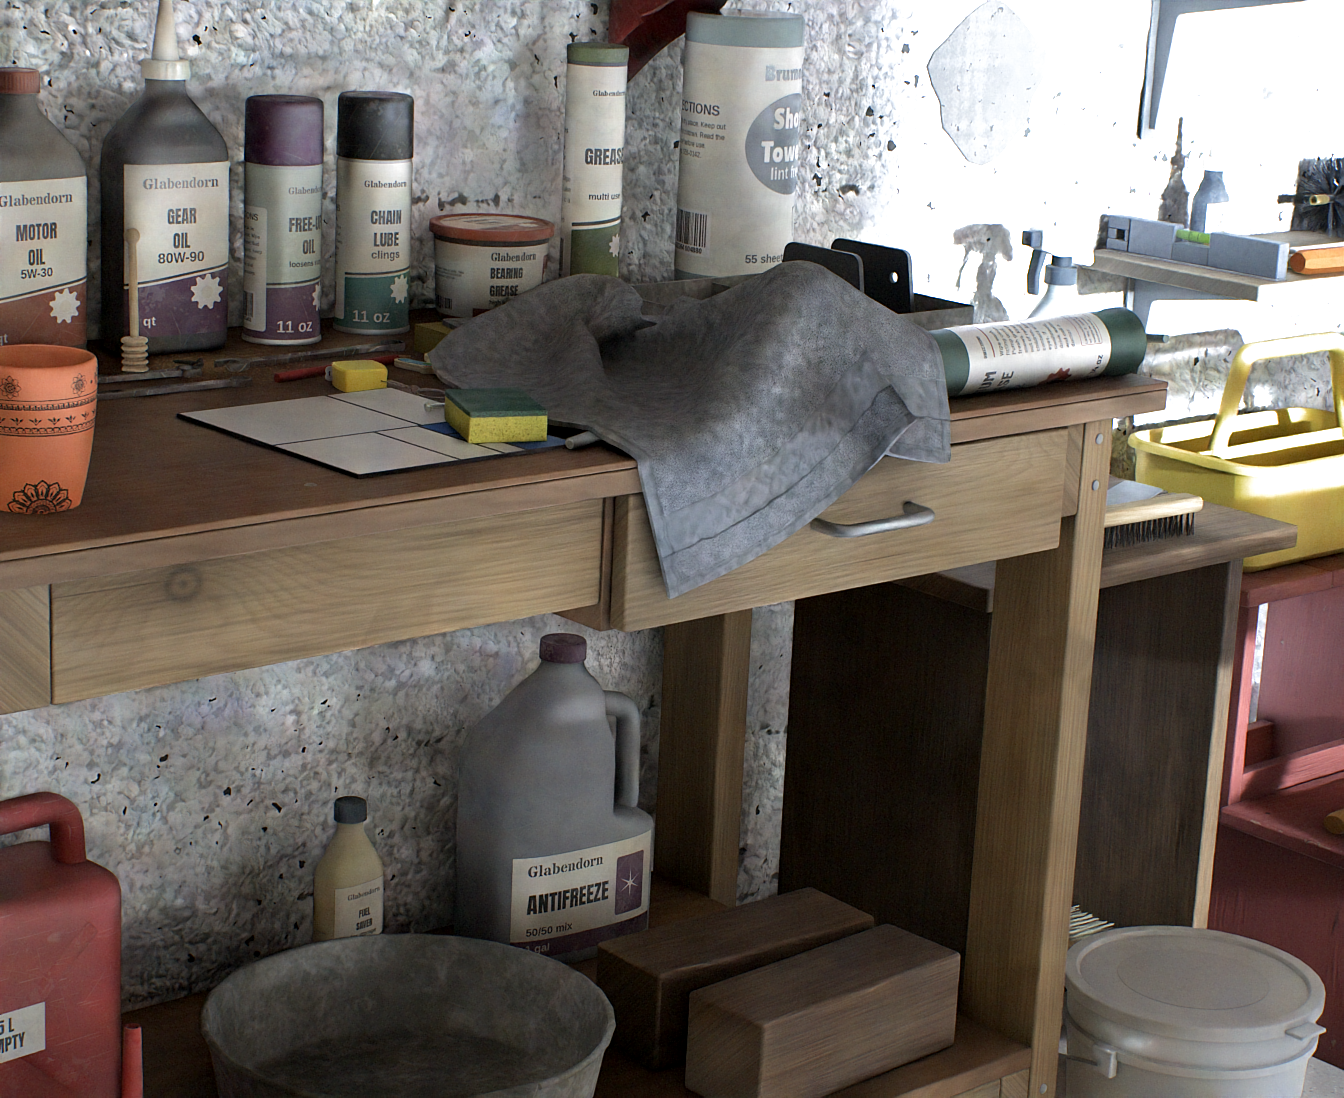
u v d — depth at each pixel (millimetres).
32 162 2182
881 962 2474
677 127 2757
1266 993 2681
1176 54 3225
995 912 2546
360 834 2557
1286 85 3370
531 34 2616
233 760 2569
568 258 2596
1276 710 3524
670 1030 2445
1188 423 3306
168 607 1827
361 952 2479
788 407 2125
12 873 2252
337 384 2205
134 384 2190
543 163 2657
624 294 2321
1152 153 3236
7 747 2410
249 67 2424
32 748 2425
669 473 2041
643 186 2746
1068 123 3129
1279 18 3330
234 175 2439
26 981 2210
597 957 2489
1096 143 3170
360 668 2640
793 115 2647
